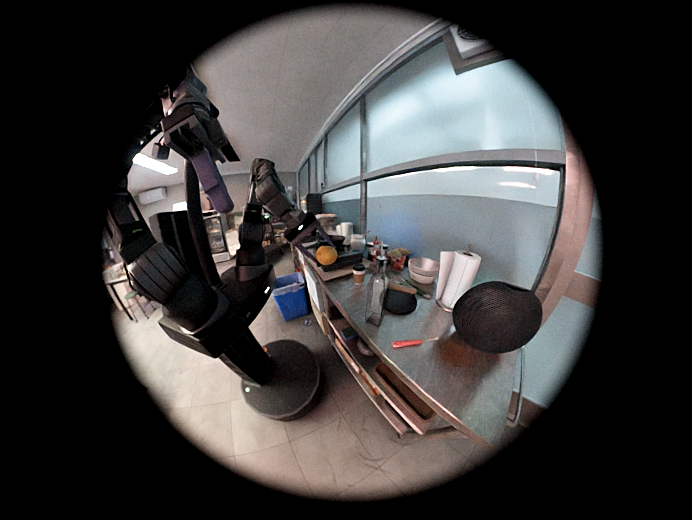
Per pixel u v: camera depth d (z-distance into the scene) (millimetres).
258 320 1241
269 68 408
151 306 713
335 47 335
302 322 1316
